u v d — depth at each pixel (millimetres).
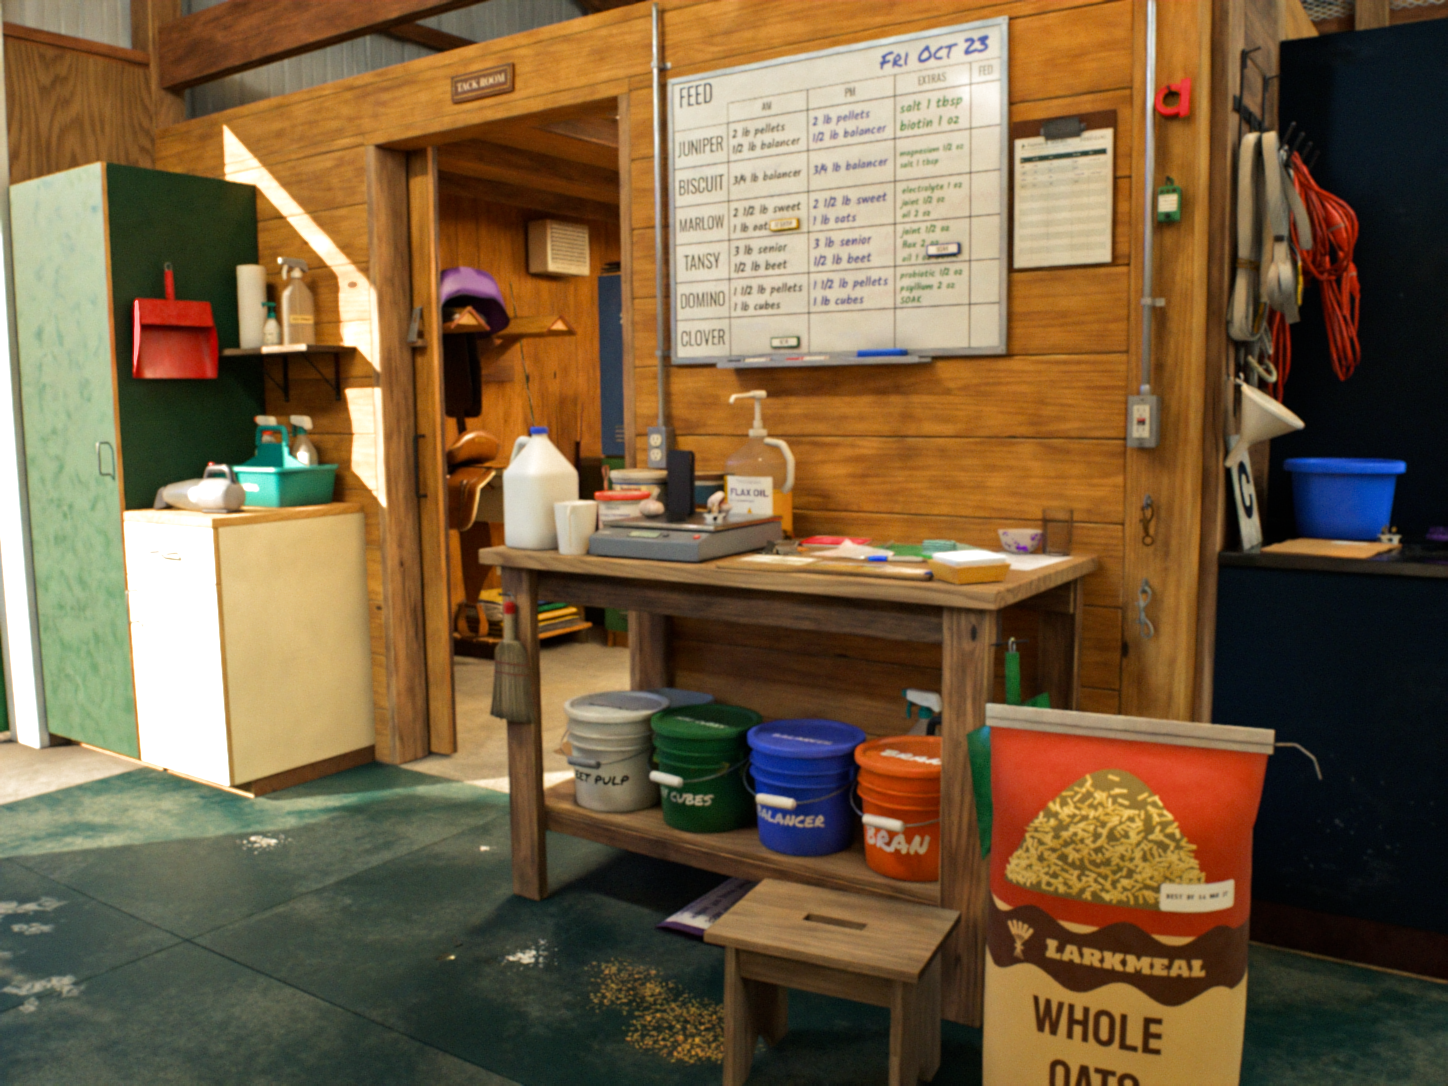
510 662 2846
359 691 4041
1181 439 2529
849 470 2982
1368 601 2437
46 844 3312
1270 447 3038
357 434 4001
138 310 3761
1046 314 2663
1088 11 2536
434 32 5714
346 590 3973
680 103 3127
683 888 3006
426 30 5673
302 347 3798
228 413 4134
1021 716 1862
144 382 3870
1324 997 2380
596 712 2874
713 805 2703
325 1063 2194
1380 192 2832
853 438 2967
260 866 3161
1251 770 1699
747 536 2708
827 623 2434
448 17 5884
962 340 2767
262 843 3329
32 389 4074
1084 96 2563
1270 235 2525
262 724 3731
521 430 6243
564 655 5833
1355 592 2450
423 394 4018
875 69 2812
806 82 2917
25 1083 2108
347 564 3970
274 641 3751
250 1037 2285
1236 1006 1700
